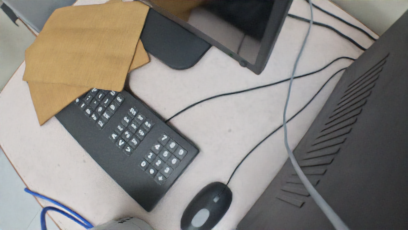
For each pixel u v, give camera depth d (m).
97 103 0.424
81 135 0.421
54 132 0.442
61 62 0.440
